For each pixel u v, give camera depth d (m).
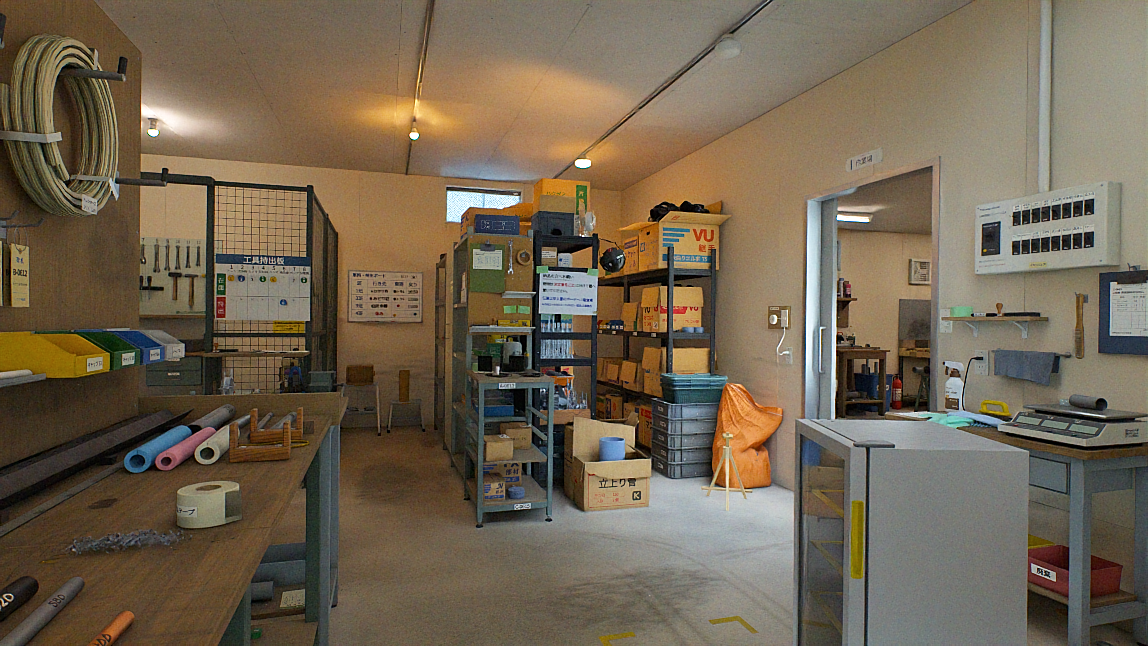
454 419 4.913
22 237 1.264
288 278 4.201
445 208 6.917
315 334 4.566
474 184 7.015
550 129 5.147
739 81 4.078
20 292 1.203
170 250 6.106
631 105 4.554
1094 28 2.511
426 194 6.858
